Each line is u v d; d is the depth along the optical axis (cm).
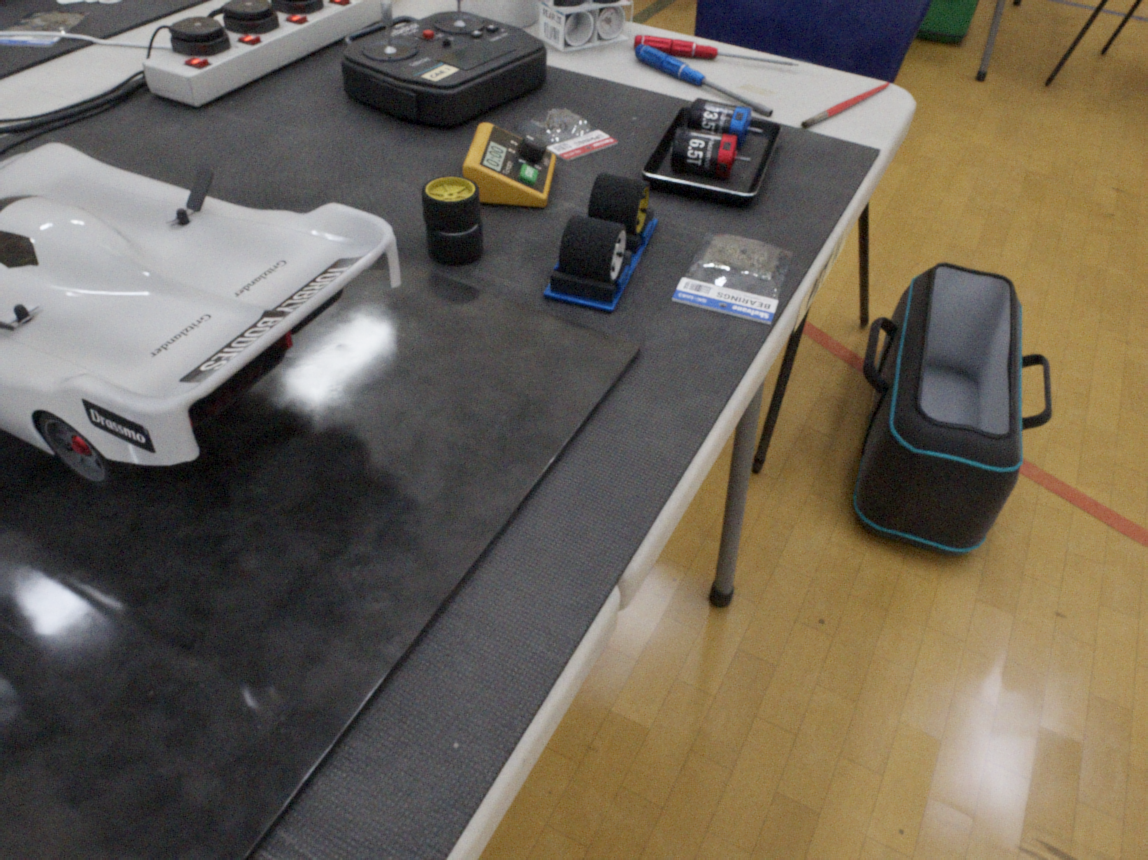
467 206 63.6
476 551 46.0
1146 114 282.6
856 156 82.5
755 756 117.8
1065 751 120.1
